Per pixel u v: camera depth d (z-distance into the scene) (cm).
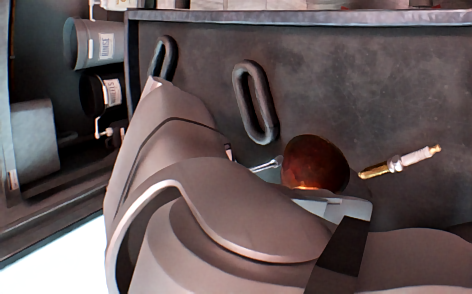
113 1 108.3
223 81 24.7
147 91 13.0
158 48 25.9
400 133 20.5
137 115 9.4
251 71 22.2
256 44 24.0
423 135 20.1
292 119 22.6
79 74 110.1
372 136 21.0
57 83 96.5
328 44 22.3
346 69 21.8
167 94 10.2
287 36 23.3
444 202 19.1
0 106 52.0
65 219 53.2
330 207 11.8
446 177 19.3
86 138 105.0
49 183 62.6
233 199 5.0
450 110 19.8
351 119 21.4
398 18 19.4
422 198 19.6
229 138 24.2
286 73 23.1
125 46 27.1
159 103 9.3
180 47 26.5
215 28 25.3
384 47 21.3
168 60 25.2
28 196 54.3
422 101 20.3
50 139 68.6
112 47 108.8
